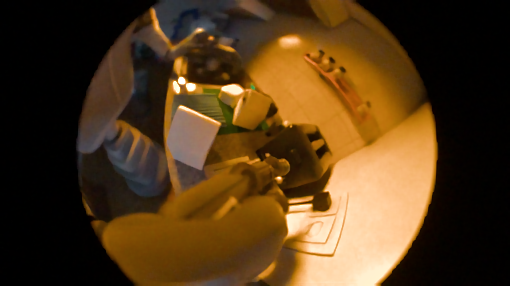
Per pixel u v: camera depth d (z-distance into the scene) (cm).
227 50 23.8
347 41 15.6
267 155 31.9
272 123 49.9
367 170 15.1
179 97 28.2
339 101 34.5
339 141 39.4
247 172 6.1
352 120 32.2
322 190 23.7
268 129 46.6
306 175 23.4
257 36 52.8
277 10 22.9
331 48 24.9
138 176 35.1
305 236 10.4
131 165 29.2
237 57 27.6
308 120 49.7
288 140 25.5
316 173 21.6
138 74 34.9
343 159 36.2
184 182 20.8
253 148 38.4
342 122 36.3
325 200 13.6
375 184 9.5
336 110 37.0
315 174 21.7
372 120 24.1
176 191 18.7
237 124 37.2
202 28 86.9
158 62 108.3
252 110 32.0
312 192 26.5
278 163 9.1
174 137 14.6
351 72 24.0
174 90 28.2
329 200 14.3
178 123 14.2
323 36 23.3
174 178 19.6
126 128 22.8
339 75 26.4
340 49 21.7
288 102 55.7
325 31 20.1
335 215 10.9
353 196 12.3
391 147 11.2
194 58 44.2
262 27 45.1
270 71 57.9
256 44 57.1
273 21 36.2
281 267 6.9
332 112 38.9
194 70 38.8
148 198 55.7
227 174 5.5
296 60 42.3
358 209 8.7
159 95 98.5
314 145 27.1
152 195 55.3
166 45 16.9
